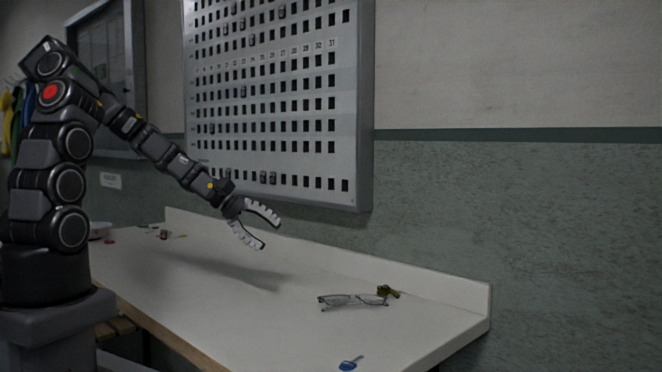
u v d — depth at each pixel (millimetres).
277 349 695
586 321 719
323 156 1057
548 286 758
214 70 1363
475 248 850
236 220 850
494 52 794
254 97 1230
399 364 649
